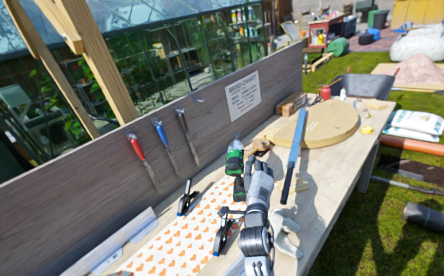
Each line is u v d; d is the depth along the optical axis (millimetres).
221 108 1160
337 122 1217
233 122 1266
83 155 726
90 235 819
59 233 737
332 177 952
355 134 1187
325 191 894
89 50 699
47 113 3055
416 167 2052
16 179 616
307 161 1076
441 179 1956
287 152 1171
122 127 799
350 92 2608
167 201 1029
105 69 748
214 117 1139
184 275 710
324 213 806
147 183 945
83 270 768
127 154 841
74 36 654
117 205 868
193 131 1059
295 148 1033
